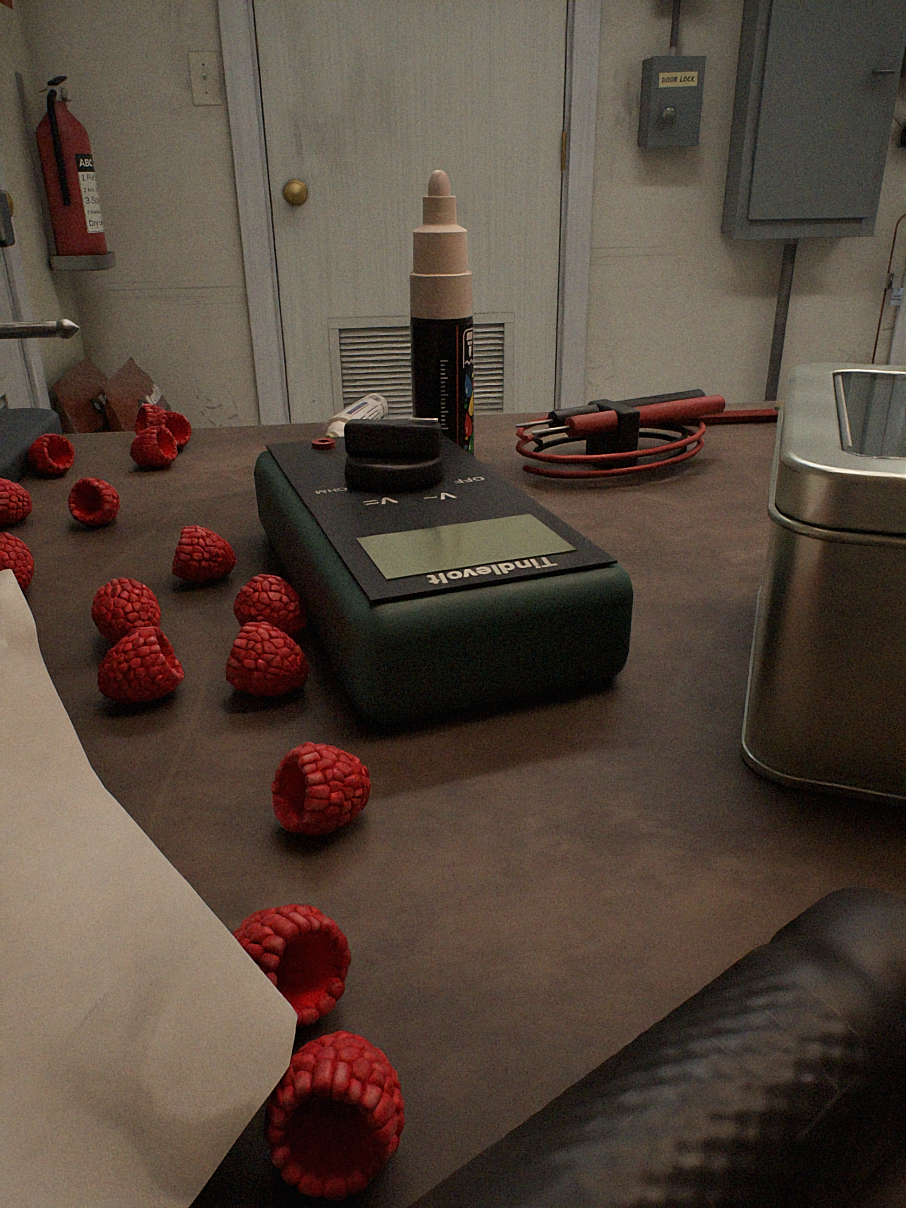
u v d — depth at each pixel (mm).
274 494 319
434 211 361
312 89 2318
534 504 288
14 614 233
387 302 2556
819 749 209
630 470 416
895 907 140
